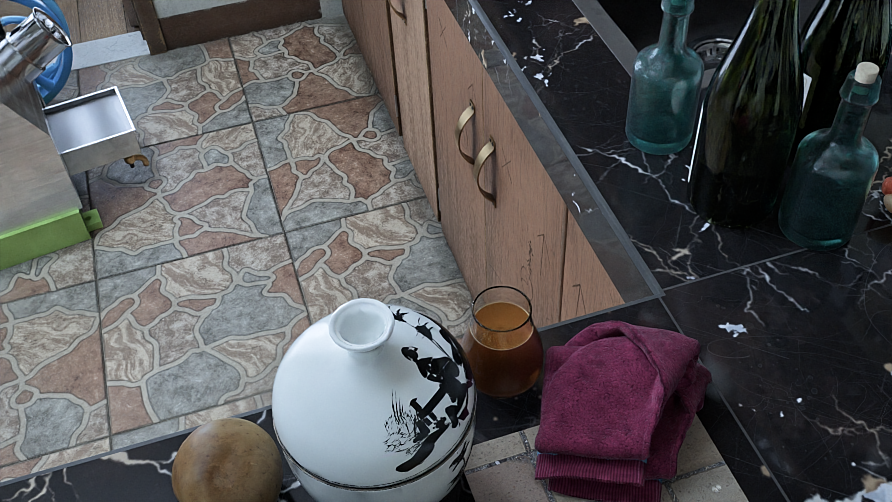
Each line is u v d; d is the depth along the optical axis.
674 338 0.765
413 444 0.625
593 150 1.029
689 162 1.010
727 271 0.903
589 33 1.179
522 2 1.233
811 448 0.770
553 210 1.215
